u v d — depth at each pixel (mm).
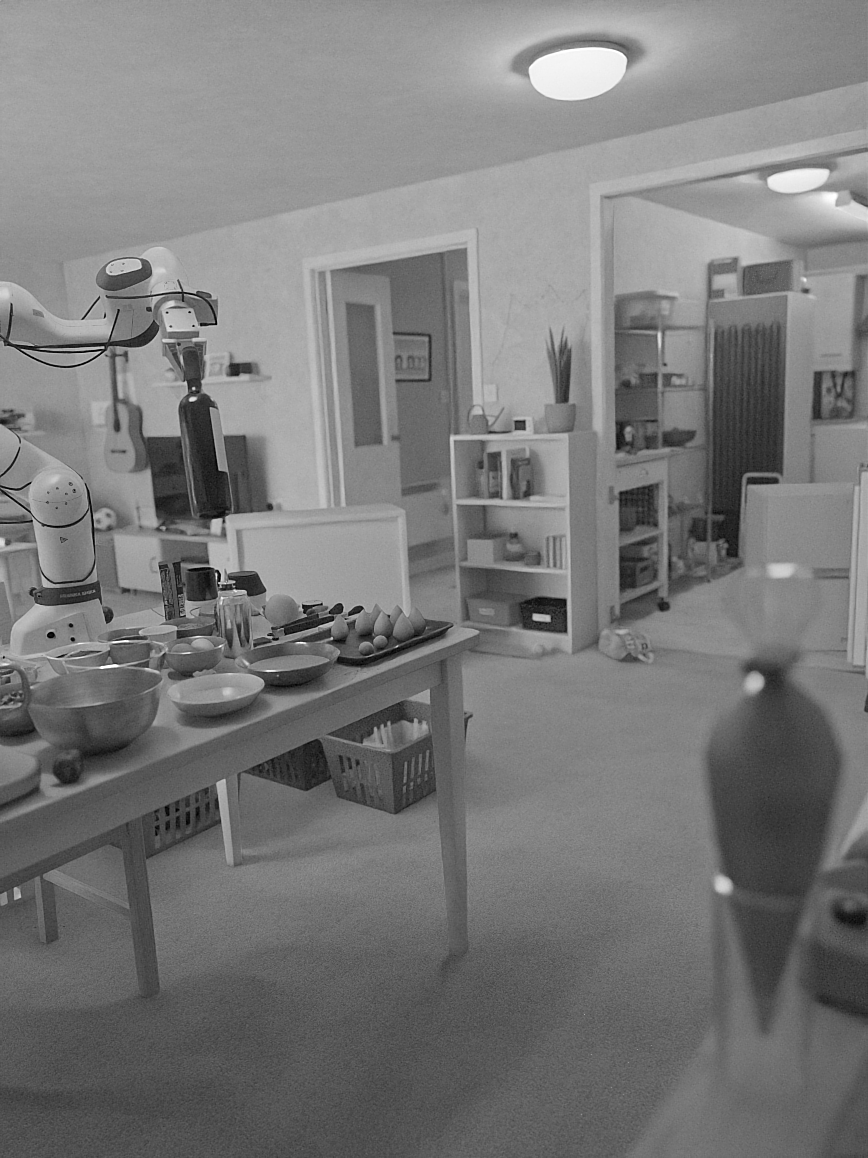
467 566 4890
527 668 4331
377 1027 1908
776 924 568
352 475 5781
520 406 4752
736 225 6677
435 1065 1792
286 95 3389
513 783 3063
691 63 3263
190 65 3050
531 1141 1601
